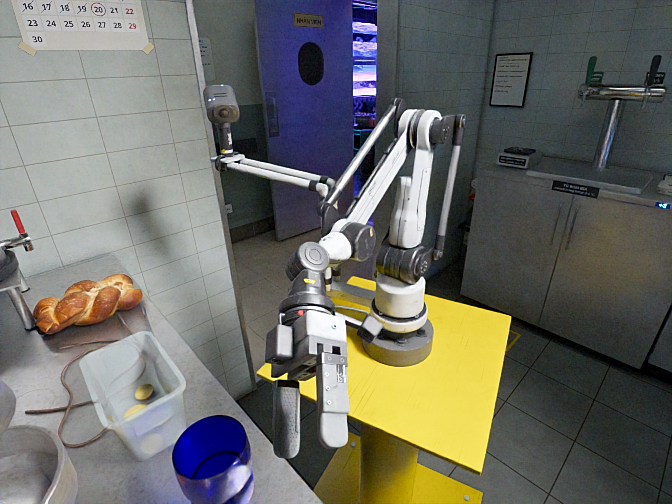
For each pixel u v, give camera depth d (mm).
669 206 1394
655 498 1200
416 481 1295
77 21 869
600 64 1879
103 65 938
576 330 1846
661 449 1365
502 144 2413
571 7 1887
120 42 947
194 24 1058
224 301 1453
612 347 1738
